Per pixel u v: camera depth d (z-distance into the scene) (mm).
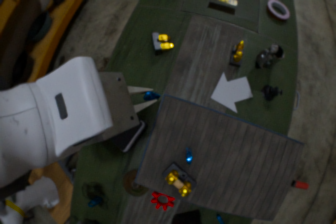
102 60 1164
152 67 504
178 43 497
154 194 448
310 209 766
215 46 475
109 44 1167
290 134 882
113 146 505
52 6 1129
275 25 441
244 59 456
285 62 428
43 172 682
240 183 307
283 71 428
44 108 103
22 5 858
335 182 729
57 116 107
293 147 289
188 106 340
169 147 341
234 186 309
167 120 346
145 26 523
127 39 530
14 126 78
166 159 340
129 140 448
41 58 1050
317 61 860
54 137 109
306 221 756
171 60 495
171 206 437
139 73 510
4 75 1012
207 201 316
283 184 286
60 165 682
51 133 106
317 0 851
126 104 222
